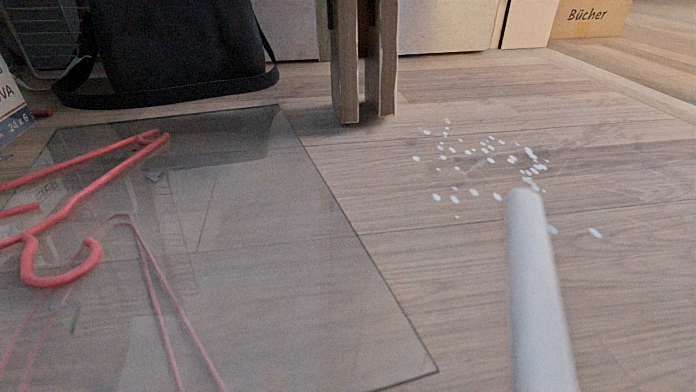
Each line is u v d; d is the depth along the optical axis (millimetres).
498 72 829
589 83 763
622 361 258
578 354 263
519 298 121
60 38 806
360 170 475
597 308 295
